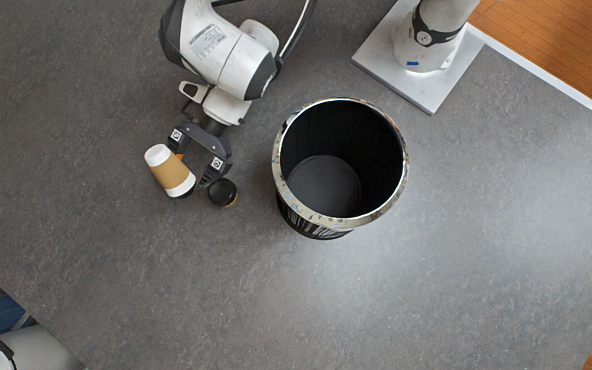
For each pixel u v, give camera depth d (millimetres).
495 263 782
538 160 834
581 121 855
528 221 802
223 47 469
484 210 808
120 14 923
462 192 817
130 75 884
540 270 779
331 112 598
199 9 448
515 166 831
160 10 925
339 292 770
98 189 821
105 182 824
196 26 457
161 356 742
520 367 736
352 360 740
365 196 766
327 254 787
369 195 728
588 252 787
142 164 834
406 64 856
